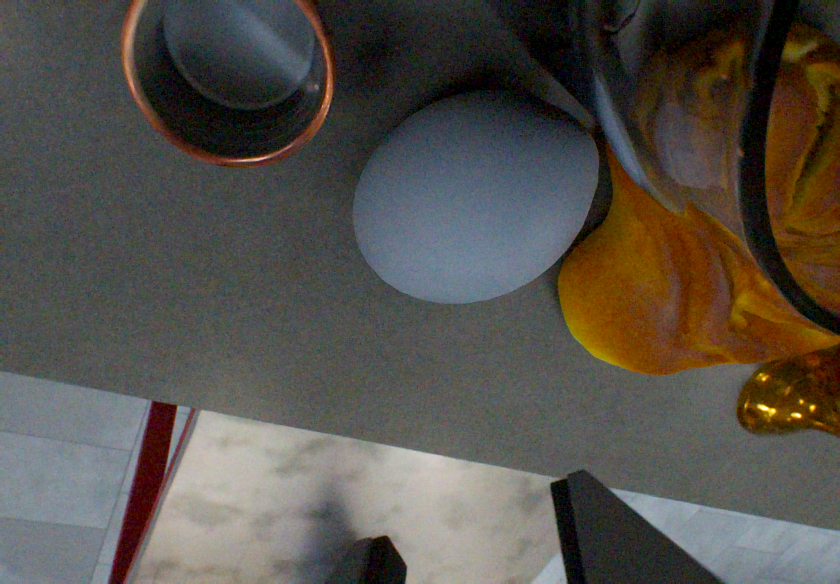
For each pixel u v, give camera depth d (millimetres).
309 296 239
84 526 1578
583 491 59
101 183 200
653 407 318
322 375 263
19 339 225
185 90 179
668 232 211
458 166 163
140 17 138
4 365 230
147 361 242
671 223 210
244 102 193
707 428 337
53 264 212
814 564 2520
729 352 238
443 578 582
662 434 332
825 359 309
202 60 184
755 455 361
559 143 168
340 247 230
